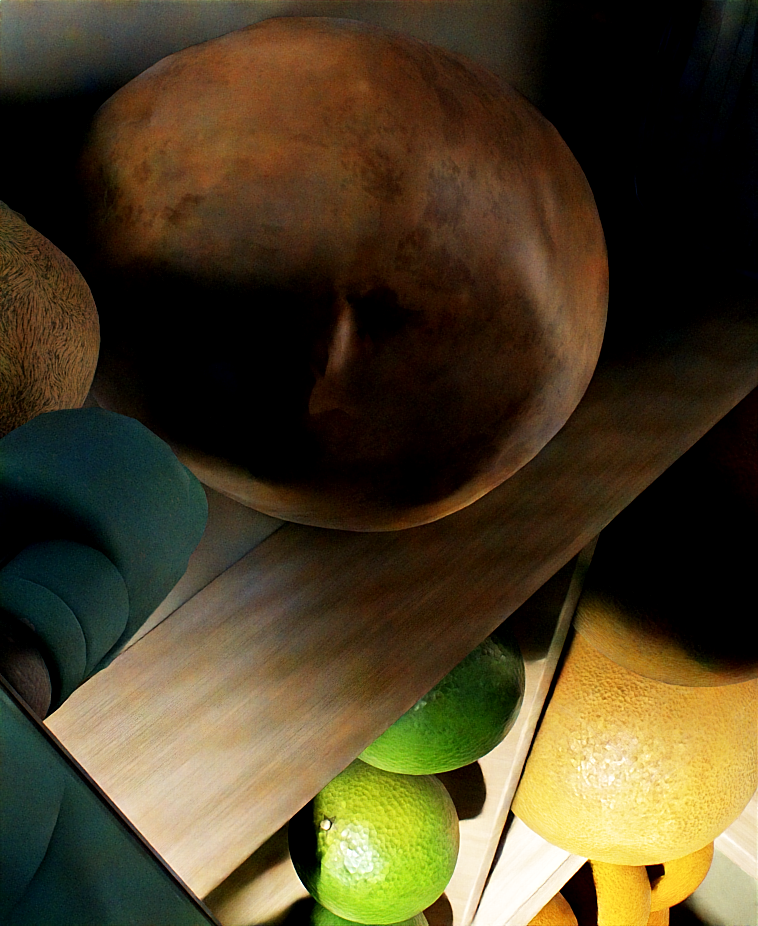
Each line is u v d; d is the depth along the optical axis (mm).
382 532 372
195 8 240
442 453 239
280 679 346
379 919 467
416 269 216
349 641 354
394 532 373
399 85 217
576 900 733
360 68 214
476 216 223
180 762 332
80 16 222
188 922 70
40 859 62
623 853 521
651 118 380
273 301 208
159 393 216
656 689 507
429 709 383
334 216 208
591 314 254
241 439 218
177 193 205
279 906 534
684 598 427
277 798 329
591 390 405
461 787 521
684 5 353
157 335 209
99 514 154
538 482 386
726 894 1501
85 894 64
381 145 211
